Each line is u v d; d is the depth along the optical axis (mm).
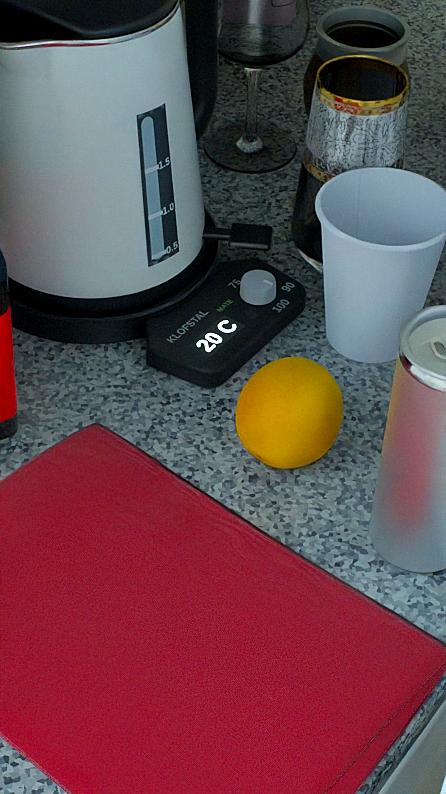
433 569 735
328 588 727
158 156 816
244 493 782
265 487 786
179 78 809
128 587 722
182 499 772
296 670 684
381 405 842
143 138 801
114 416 827
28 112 783
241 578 729
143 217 835
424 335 661
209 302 886
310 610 715
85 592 718
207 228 909
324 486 789
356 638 701
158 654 690
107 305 866
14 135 798
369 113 831
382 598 728
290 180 1026
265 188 1017
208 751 648
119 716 660
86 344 876
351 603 720
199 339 856
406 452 679
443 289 932
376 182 854
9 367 760
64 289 858
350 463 803
